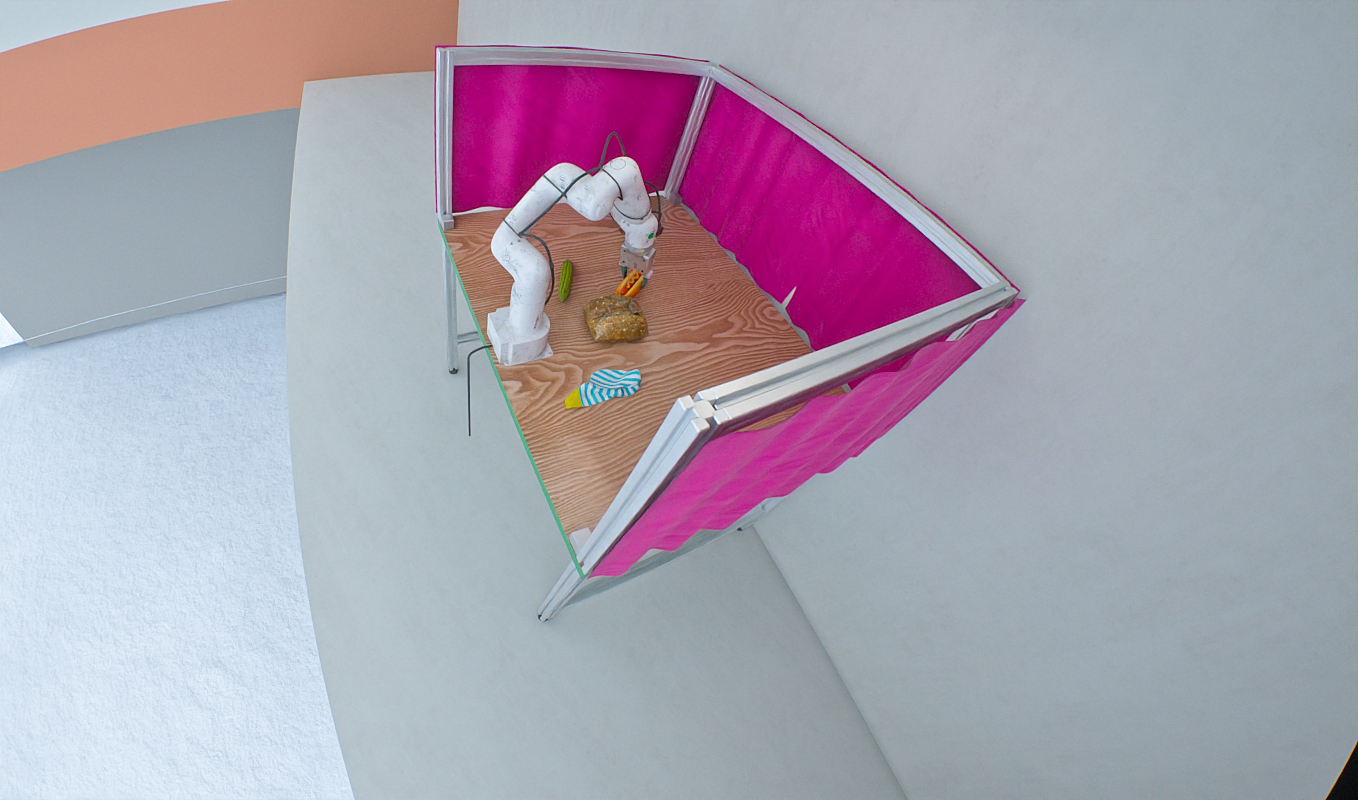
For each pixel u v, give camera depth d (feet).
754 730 4.115
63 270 18.652
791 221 4.349
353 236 8.554
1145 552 1.756
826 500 4.617
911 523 3.629
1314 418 0.849
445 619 4.588
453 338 6.247
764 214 4.650
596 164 5.186
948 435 3.224
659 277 4.745
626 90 4.597
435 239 8.829
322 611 4.371
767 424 3.688
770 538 5.572
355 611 4.452
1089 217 1.982
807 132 3.733
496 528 5.394
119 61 10.282
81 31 9.004
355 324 7.126
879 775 3.720
